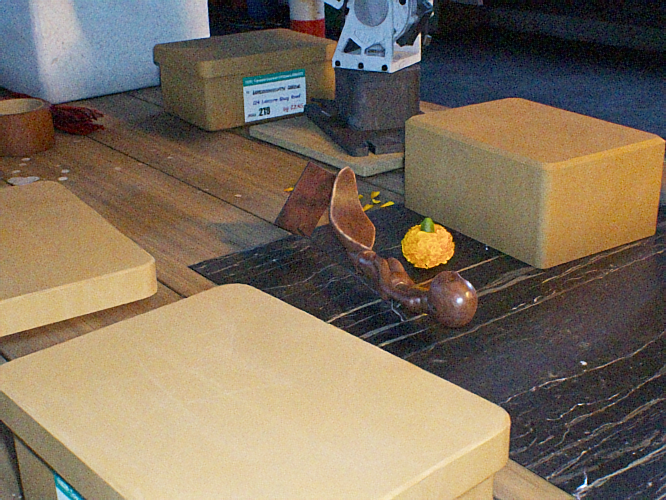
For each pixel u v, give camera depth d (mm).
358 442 383
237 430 393
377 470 365
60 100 1320
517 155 754
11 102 1142
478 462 384
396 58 1070
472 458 380
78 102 1331
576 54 5545
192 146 1112
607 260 772
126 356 454
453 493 378
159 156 1077
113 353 457
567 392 584
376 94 1064
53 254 574
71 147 1119
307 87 1218
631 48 5655
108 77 1357
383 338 655
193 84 1165
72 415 406
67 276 543
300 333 472
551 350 634
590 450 527
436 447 378
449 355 631
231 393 420
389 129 1079
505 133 812
